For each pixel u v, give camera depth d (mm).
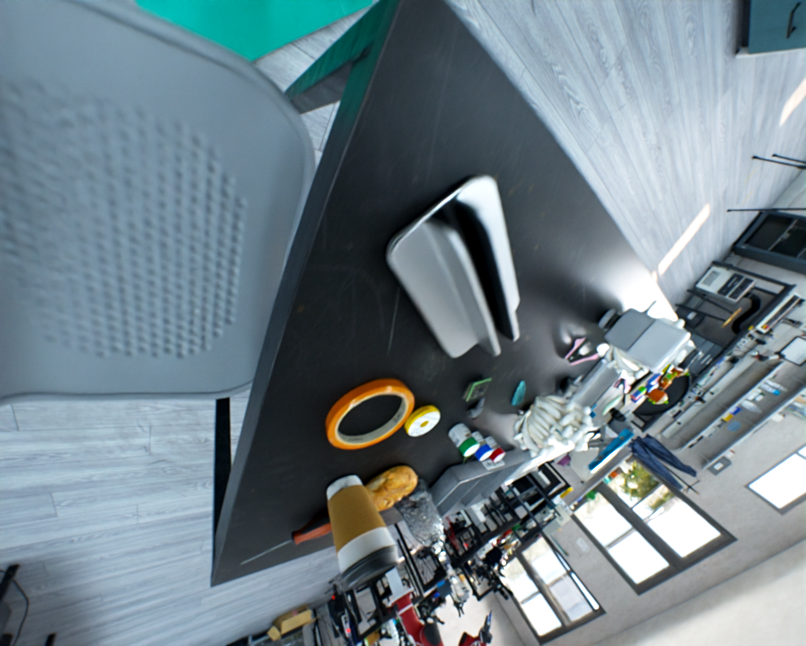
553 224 243
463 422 401
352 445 280
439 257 189
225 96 265
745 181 2335
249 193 338
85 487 984
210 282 382
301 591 3166
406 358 254
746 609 2563
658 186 1651
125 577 1429
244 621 2909
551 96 958
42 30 193
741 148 1919
